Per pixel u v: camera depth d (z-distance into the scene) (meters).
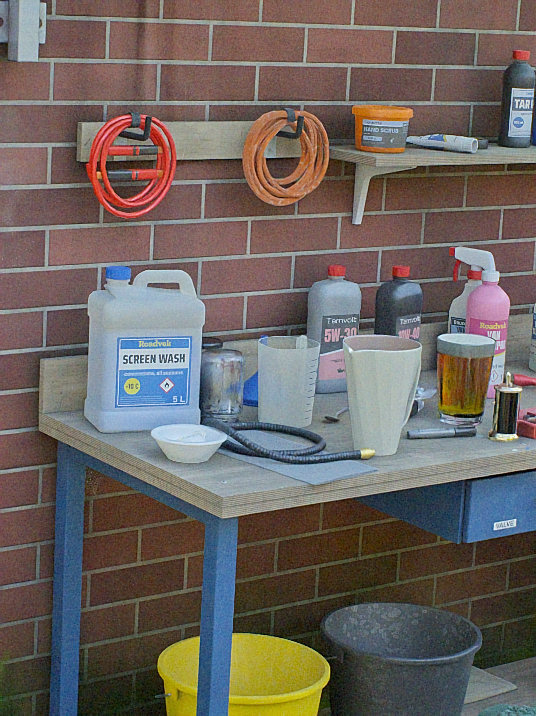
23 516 3.352
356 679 3.455
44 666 3.448
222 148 3.427
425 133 3.742
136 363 3.175
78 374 3.325
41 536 3.385
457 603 4.079
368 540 3.879
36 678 3.443
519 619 4.212
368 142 3.503
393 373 3.082
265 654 3.475
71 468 3.308
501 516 3.293
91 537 3.452
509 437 3.272
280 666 3.463
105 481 3.445
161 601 3.582
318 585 3.820
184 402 3.222
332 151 3.527
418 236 3.788
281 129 3.500
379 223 3.718
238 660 3.481
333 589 3.848
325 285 3.535
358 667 3.444
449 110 3.768
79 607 3.381
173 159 3.304
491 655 4.181
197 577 3.624
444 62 3.733
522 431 3.325
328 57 3.554
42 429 3.306
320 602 3.833
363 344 3.190
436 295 3.852
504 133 3.772
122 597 3.524
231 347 3.520
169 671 3.377
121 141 3.289
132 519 3.500
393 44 3.644
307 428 3.298
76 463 3.312
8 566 3.355
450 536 3.282
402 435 3.285
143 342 3.171
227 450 3.109
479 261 3.759
